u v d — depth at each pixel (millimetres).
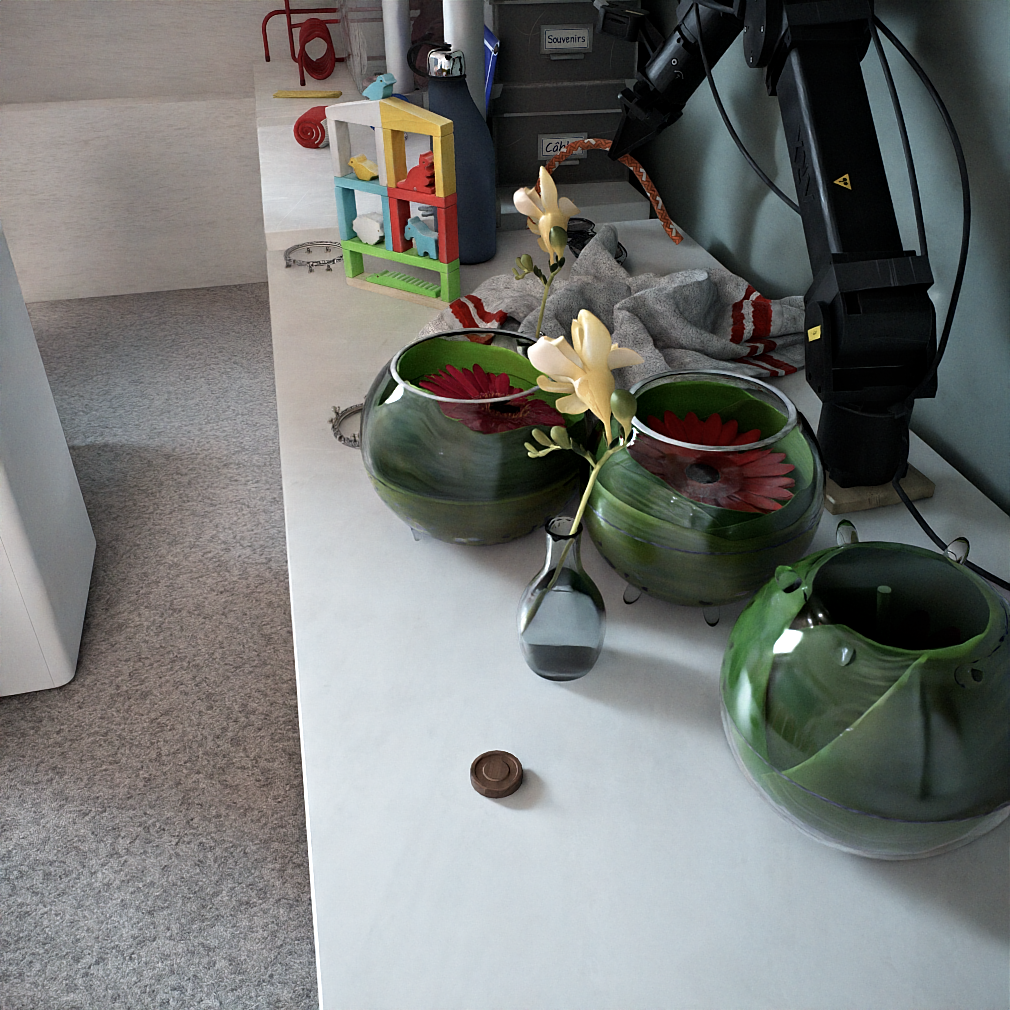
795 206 796
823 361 681
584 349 473
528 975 423
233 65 2355
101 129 2341
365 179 995
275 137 1612
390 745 530
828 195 705
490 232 1114
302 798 1211
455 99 1037
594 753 525
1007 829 483
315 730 540
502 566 660
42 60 2239
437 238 985
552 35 1271
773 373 875
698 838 480
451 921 444
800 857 471
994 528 692
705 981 420
